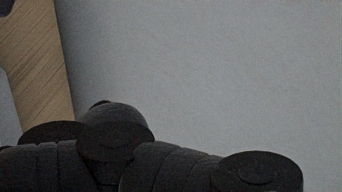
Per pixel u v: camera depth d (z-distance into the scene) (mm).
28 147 262
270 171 246
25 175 255
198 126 727
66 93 753
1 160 258
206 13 607
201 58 651
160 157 254
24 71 674
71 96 829
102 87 778
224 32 610
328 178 666
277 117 647
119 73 741
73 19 722
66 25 736
